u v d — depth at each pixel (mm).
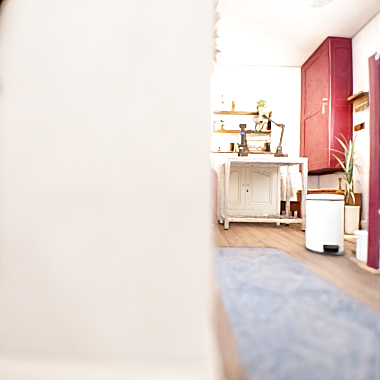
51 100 378
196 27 378
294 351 625
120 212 381
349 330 720
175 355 384
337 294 986
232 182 3087
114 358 383
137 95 379
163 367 379
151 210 381
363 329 722
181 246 382
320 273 1260
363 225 2562
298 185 3519
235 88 3498
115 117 379
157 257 382
